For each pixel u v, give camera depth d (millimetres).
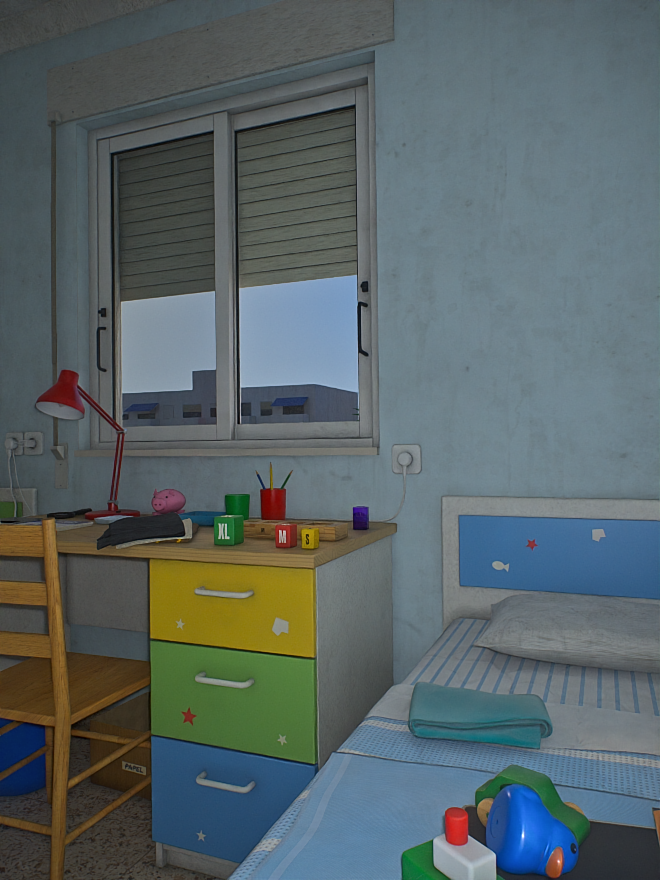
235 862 1468
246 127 2214
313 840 767
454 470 1852
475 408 1832
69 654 1805
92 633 2329
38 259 2433
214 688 1470
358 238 2061
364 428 2050
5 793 1866
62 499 2384
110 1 2280
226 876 1496
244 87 2142
